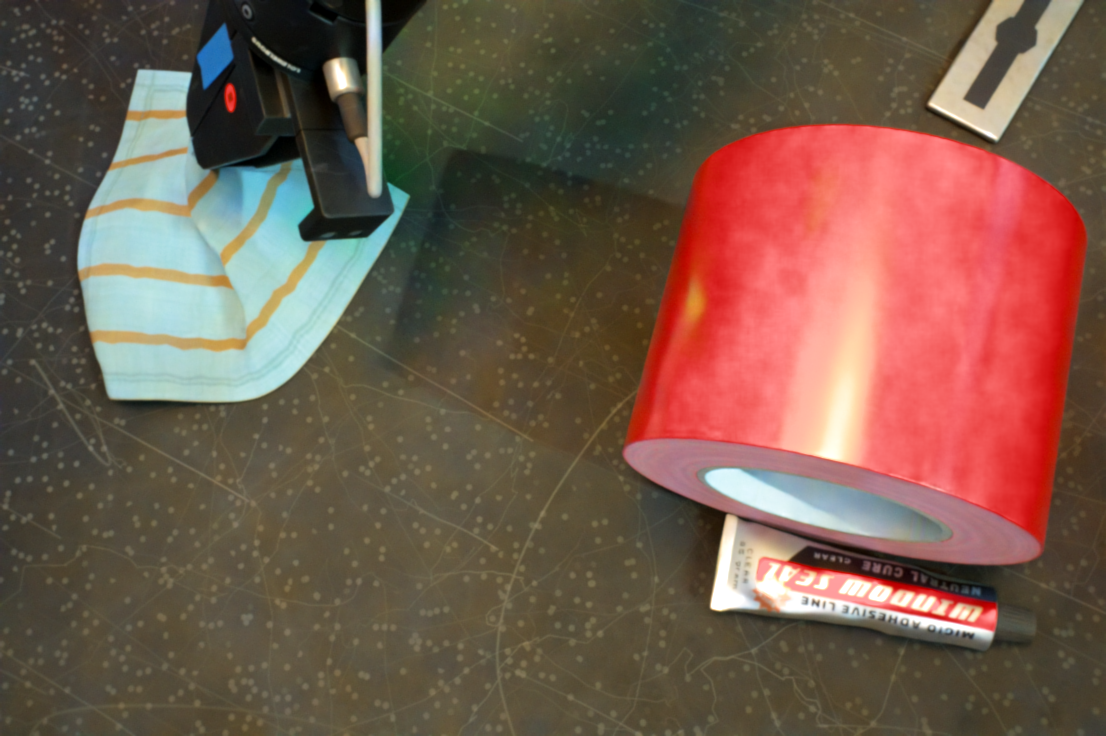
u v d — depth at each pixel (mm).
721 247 318
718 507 393
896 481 276
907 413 276
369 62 307
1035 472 292
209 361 439
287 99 337
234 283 429
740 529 393
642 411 325
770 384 287
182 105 475
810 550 384
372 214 337
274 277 438
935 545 345
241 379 436
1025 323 293
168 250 442
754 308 299
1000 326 289
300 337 436
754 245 307
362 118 328
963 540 324
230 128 380
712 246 322
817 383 282
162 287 440
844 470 281
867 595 372
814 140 309
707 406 296
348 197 334
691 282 324
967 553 342
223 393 434
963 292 287
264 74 344
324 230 338
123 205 440
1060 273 306
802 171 307
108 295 434
